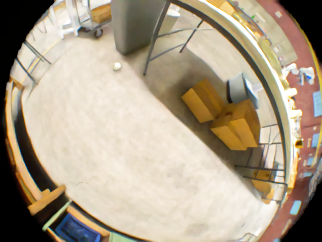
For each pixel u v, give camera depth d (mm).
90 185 521
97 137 621
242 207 965
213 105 742
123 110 718
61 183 407
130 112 733
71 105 574
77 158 531
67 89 569
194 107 827
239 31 151
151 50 529
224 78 1194
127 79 767
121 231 474
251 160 1136
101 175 574
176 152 789
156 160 729
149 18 530
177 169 765
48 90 472
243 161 1056
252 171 1125
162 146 763
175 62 959
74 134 555
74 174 489
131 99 752
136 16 429
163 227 604
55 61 505
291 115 195
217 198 835
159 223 608
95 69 685
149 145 734
